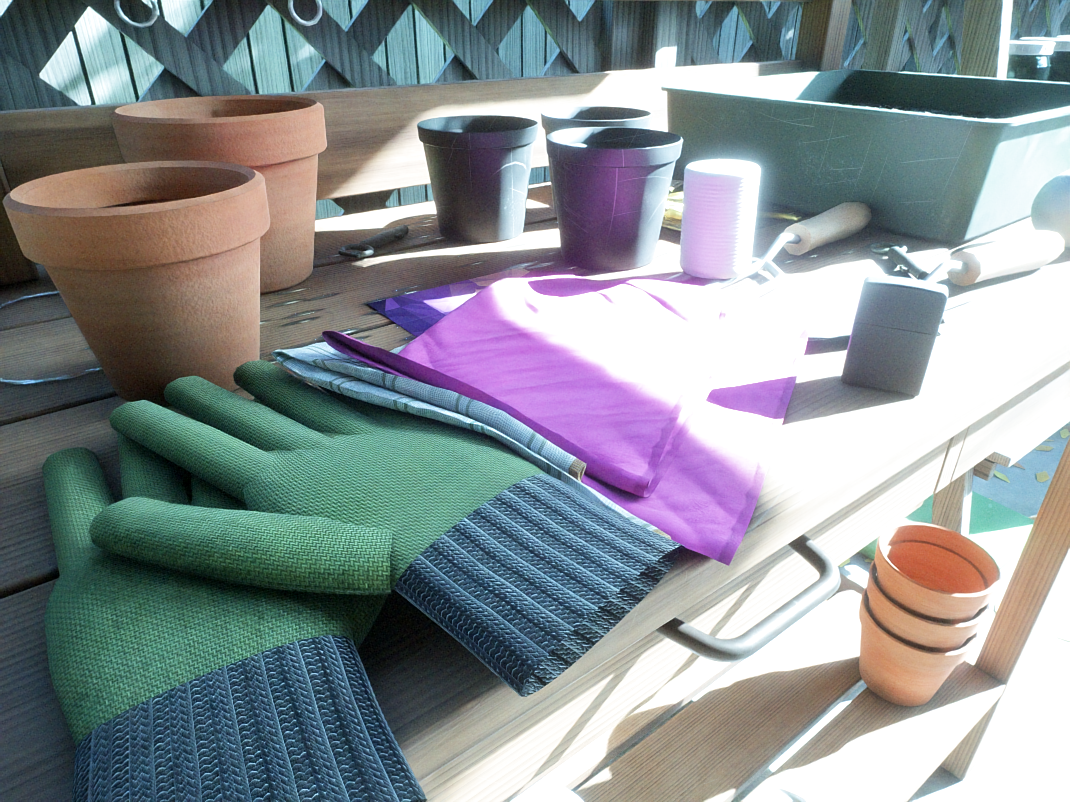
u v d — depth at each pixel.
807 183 0.671
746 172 0.467
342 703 0.189
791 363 0.389
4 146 0.499
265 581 0.212
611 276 0.528
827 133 0.637
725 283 0.500
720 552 0.255
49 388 0.373
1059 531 0.892
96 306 0.320
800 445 0.325
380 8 0.680
